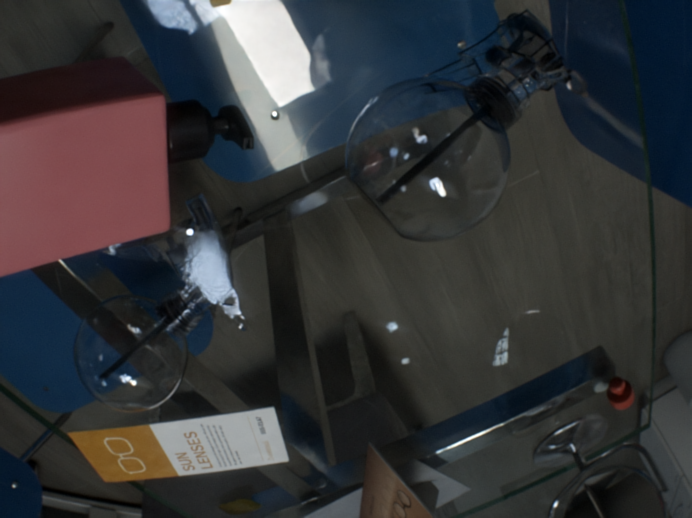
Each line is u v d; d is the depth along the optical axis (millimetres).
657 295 1677
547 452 623
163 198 260
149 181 250
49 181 217
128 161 237
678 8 312
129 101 222
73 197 229
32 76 239
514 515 2600
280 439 513
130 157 237
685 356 1799
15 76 239
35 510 712
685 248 1563
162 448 495
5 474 698
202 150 285
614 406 561
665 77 362
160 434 481
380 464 533
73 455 1667
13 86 227
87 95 221
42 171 212
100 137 222
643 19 352
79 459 1686
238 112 296
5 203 208
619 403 548
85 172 226
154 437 482
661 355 1923
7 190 206
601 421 611
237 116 294
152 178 250
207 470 529
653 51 360
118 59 269
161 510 1182
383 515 576
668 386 2005
